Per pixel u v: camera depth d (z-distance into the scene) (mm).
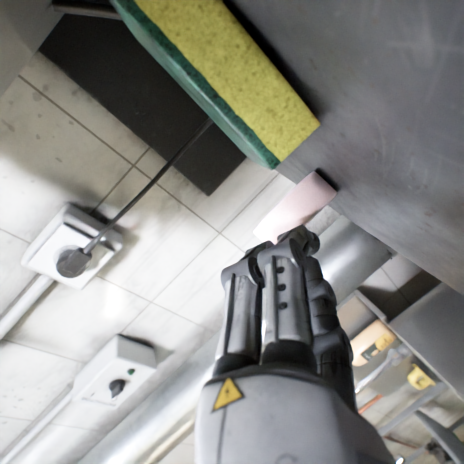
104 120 401
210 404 90
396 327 626
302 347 97
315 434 76
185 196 495
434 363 550
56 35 328
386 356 951
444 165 90
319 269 196
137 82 376
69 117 386
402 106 84
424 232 149
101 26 337
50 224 422
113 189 451
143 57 364
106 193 450
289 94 122
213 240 558
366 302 695
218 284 619
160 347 657
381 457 90
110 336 594
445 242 138
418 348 579
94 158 420
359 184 168
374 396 1207
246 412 80
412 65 69
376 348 753
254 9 105
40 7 159
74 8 172
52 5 168
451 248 138
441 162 90
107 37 344
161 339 645
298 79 122
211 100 121
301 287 121
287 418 78
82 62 348
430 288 914
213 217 533
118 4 109
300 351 96
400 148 103
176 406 581
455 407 1684
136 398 718
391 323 644
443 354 549
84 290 522
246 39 114
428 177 103
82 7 172
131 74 369
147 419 606
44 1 158
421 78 70
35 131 382
